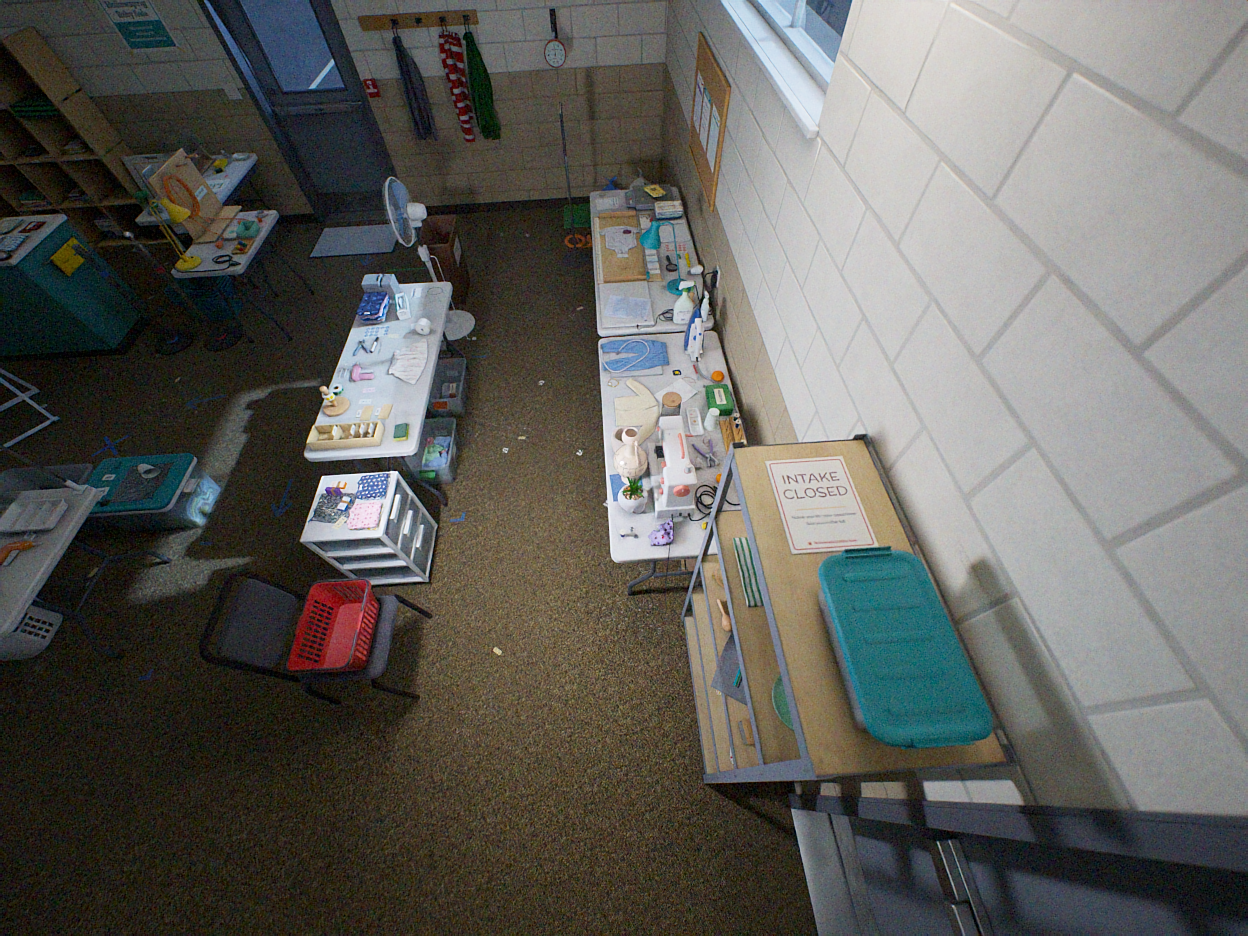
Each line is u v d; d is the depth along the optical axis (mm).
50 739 2444
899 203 1145
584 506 3122
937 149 1010
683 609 2563
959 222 960
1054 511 796
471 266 4696
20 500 2391
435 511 3135
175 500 2888
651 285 3226
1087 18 692
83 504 2366
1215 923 737
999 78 845
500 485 3235
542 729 2401
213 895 2078
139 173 4523
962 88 930
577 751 2342
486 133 4577
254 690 2546
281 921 2024
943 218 1003
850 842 1970
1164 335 625
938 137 1002
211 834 2200
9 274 3429
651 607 2733
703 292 2995
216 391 3825
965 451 986
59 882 2120
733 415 2560
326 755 2365
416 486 3251
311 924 2016
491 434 3488
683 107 3632
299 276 4354
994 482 916
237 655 1886
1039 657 842
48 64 3915
